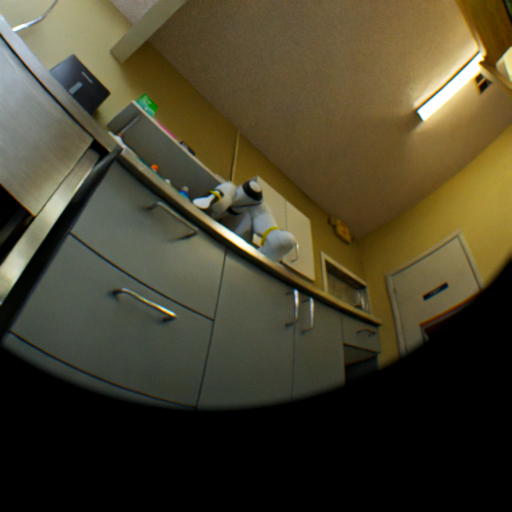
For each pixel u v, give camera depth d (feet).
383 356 4.956
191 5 8.389
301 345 2.088
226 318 1.935
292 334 2.166
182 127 7.289
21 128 1.898
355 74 8.325
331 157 9.200
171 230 2.341
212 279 2.205
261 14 8.211
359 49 8.107
